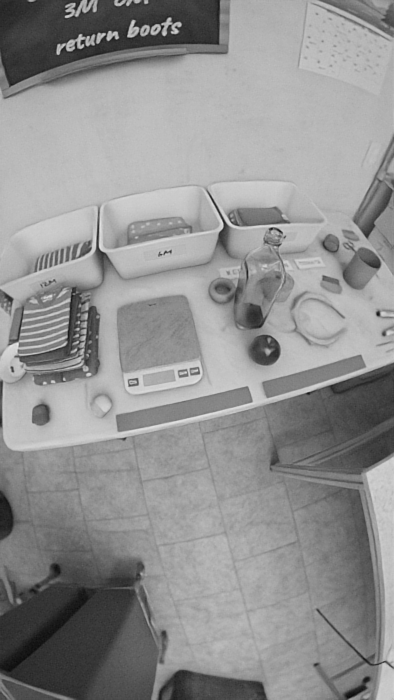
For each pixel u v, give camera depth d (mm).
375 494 363
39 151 398
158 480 1082
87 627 419
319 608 752
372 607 687
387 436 1117
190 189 600
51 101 293
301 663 566
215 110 417
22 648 241
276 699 404
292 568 878
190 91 361
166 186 613
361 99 345
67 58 205
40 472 1077
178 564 913
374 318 566
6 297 670
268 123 459
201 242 541
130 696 208
